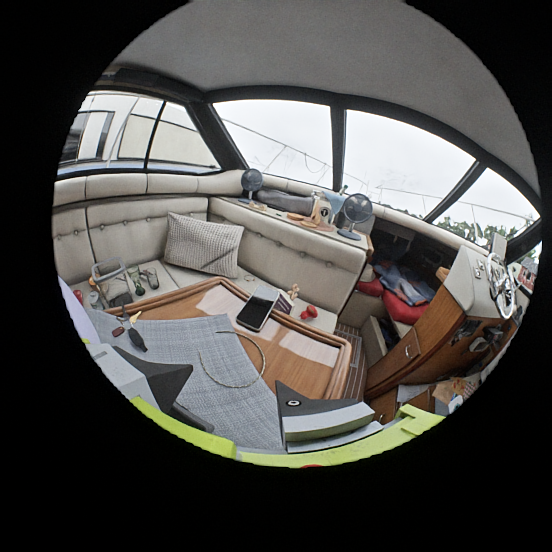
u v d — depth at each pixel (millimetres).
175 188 745
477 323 210
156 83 277
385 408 272
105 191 293
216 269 758
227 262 771
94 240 251
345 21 113
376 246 2201
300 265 836
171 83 356
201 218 1043
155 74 229
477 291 266
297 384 189
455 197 577
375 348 904
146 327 167
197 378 132
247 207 1025
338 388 173
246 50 287
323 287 790
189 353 180
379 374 593
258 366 218
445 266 1202
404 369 430
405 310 894
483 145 231
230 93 577
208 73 408
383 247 2058
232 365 199
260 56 331
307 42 242
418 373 346
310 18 125
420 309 892
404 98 366
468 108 158
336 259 747
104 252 323
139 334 132
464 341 234
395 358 579
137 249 562
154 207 645
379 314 1232
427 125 398
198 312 303
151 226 654
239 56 320
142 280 481
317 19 126
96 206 257
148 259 652
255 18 119
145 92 274
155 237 687
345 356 265
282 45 267
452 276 475
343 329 1330
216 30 136
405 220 994
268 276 935
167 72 281
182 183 781
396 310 926
